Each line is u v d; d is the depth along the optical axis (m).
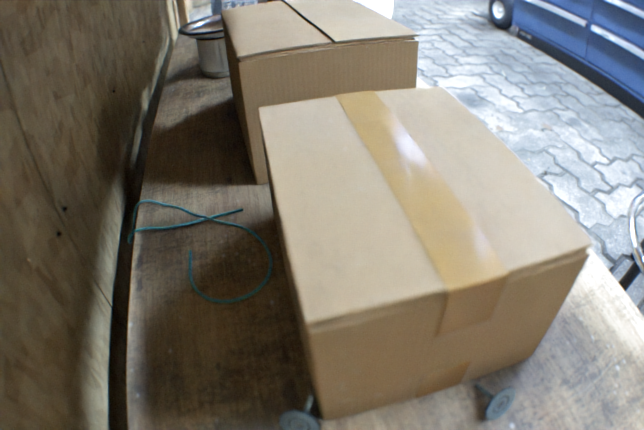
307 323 0.245
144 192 0.632
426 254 0.281
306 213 0.317
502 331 0.322
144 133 0.911
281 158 0.376
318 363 0.276
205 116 0.823
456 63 1.620
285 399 0.372
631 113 1.343
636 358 0.363
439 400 0.364
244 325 0.440
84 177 0.495
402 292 0.257
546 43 1.788
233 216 0.578
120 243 0.611
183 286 0.482
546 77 1.554
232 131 0.765
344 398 0.327
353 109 0.446
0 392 0.202
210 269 0.503
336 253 0.285
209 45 0.925
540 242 0.284
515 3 1.875
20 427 0.210
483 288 0.265
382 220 0.309
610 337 0.392
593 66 1.490
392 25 0.585
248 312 0.453
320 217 0.313
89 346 0.400
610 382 0.348
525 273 0.274
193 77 1.011
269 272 0.493
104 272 0.512
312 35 0.547
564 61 1.702
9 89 0.289
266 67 0.515
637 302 0.668
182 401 0.366
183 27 0.938
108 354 0.450
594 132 1.193
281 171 0.361
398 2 2.609
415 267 0.273
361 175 0.352
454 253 0.280
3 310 0.243
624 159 1.072
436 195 0.329
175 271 0.501
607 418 0.316
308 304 0.253
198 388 0.379
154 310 0.454
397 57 0.562
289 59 0.518
